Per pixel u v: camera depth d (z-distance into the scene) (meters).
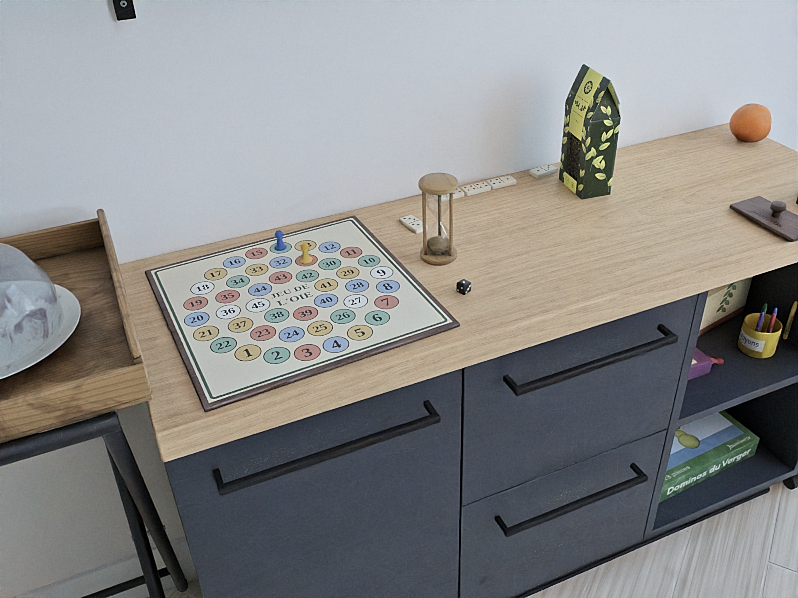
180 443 0.880
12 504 1.314
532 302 1.046
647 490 1.401
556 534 1.352
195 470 0.939
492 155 1.345
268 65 1.104
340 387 0.935
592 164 1.252
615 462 1.310
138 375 0.810
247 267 1.132
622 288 1.067
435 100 1.243
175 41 1.036
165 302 1.064
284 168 1.197
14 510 1.322
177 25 1.027
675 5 1.339
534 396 1.130
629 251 1.146
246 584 1.086
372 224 1.239
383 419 1.026
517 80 1.287
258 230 1.235
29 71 0.984
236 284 1.095
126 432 1.333
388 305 1.040
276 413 0.915
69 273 1.042
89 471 1.344
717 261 1.115
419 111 1.242
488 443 1.143
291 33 1.094
